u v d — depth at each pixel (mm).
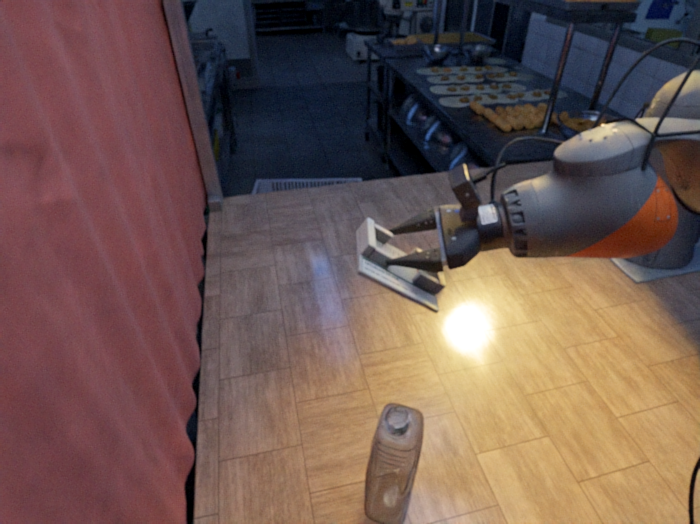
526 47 3870
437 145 2468
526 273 1048
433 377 810
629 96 2827
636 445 695
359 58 5950
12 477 269
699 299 969
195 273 1007
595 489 641
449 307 958
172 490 577
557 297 980
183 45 1035
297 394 783
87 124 462
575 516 612
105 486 389
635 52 2724
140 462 471
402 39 3219
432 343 876
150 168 711
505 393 780
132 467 448
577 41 3227
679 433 710
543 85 2443
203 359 847
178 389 698
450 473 666
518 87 2405
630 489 639
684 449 687
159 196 746
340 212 1276
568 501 629
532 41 3771
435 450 696
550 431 719
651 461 673
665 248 1021
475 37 3323
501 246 560
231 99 3985
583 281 1023
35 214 344
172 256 791
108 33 580
